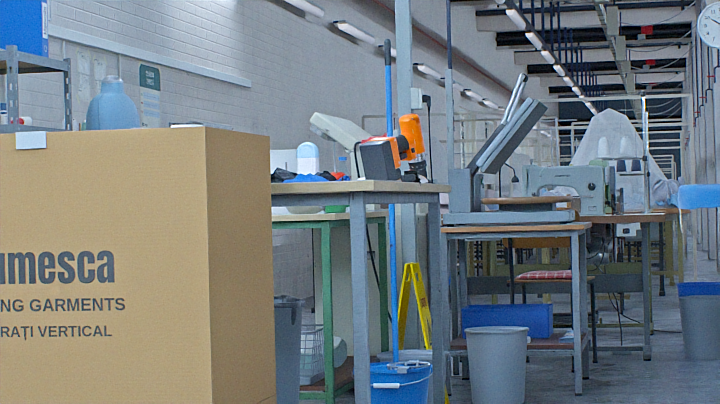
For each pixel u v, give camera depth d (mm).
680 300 8010
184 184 2824
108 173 2852
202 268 2818
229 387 2928
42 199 2878
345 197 3293
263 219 3208
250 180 3115
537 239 7633
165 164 2831
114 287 2851
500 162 7062
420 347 6889
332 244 6961
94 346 2859
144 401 2840
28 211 2883
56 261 2873
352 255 3289
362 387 3286
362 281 3285
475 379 6425
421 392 5490
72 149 2866
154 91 10184
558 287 8332
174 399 2829
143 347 2840
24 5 7370
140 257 2841
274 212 6380
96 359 2858
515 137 6875
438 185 4174
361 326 3286
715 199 5341
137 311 2842
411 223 6627
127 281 2846
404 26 6629
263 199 3212
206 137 2824
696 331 7926
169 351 2831
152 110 10134
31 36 7364
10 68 7542
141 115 9918
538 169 8203
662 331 9579
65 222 2869
